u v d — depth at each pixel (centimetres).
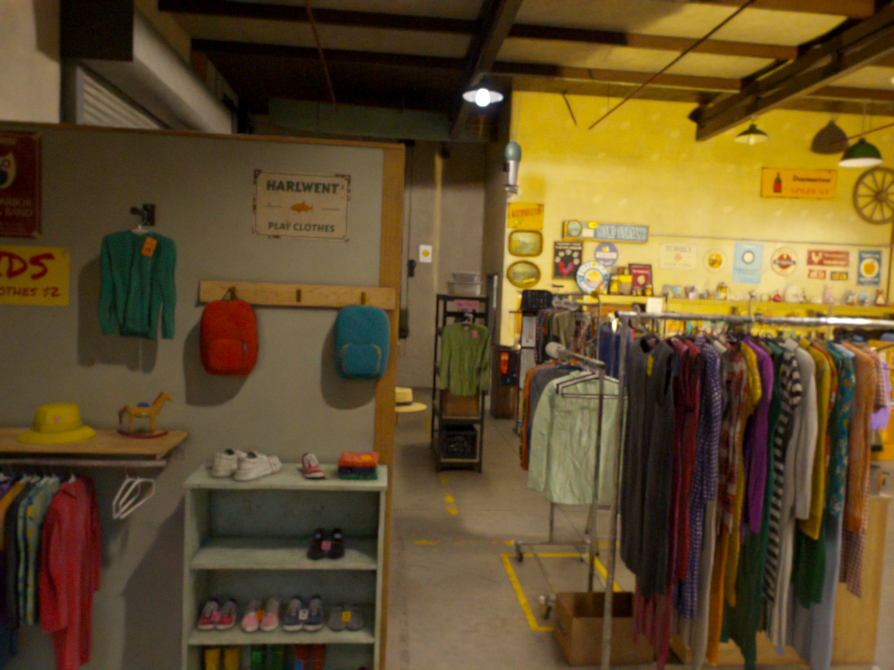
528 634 360.2
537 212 1000.8
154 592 293.1
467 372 660.0
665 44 754.5
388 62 847.2
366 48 830.4
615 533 266.8
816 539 258.7
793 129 1028.0
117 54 505.9
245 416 291.5
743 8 543.4
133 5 504.5
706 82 885.5
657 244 1021.0
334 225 289.3
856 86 899.1
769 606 265.0
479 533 507.3
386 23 725.7
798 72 770.2
